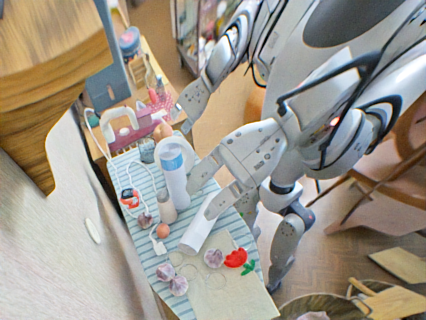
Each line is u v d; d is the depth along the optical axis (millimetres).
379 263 1380
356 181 1538
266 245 1610
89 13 302
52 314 342
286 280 1476
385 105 457
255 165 335
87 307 471
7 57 307
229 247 697
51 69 298
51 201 515
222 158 351
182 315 642
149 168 932
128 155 1000
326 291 1389
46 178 464
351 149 413
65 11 314
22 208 380
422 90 469
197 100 706
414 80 456
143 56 1466
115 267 847
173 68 2902
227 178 1951
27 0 333
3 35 321
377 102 434
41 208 451
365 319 1113
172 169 657
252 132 331
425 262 1348
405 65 468
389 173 1184
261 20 684
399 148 1233
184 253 725
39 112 377
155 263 735
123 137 1018
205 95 695
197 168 378
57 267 417
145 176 917
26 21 322
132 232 811
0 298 255
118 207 1738
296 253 1535
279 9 642
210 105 2442
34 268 345
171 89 1333
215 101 2449
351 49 530
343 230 1477
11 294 274
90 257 620
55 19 314
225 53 646
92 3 305
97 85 1315
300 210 857
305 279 1449
